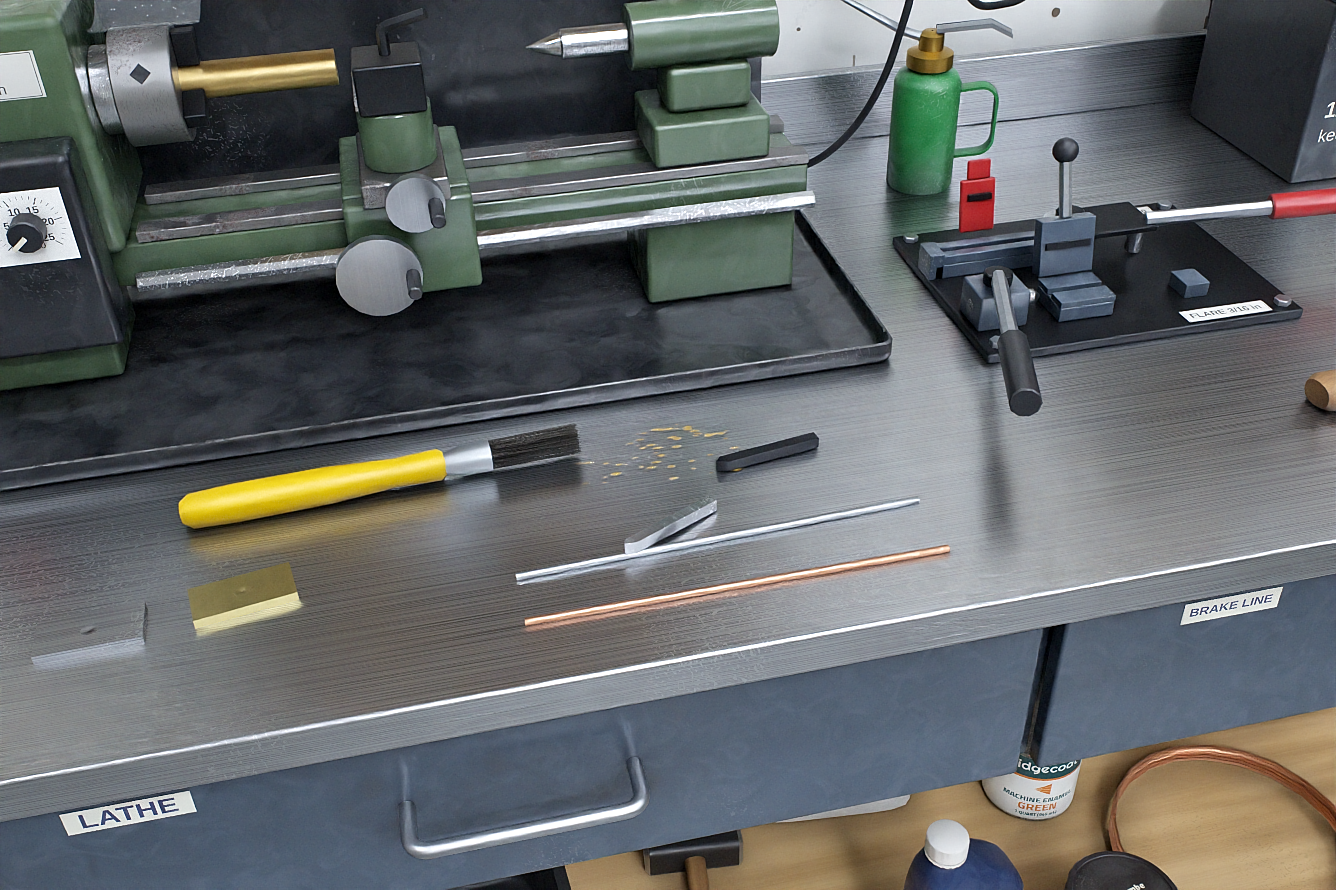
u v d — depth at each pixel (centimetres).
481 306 105.4
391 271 91.7
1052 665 86.1
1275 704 93.1
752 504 84.3
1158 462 86.9
